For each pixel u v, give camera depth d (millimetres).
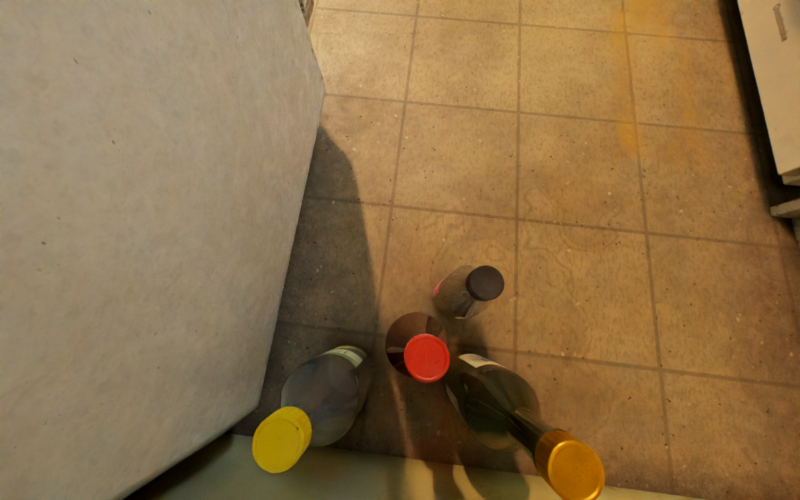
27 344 131
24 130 122
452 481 380
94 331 159
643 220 520
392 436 437
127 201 170
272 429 183
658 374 456
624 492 406
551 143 561
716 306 481
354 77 603
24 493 136
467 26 635
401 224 521
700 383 452
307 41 393
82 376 156
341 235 517
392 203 532
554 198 532
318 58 616
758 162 547
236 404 315
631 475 422
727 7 643
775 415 440
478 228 518
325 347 470
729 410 442
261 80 294
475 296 287
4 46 114
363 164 552
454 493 353
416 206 530
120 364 176
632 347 466
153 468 211
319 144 564
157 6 175
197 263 232
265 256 343
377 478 366
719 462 425
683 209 524
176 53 191
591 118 574
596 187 537
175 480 314
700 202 527
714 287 489
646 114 575
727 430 435
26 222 126
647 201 529
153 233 189
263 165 316
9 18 114
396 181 543
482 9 647
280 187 361
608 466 425
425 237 515
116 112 158
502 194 535
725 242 508
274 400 451
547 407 445
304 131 417
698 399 446
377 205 531
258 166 306
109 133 156
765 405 443
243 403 330
